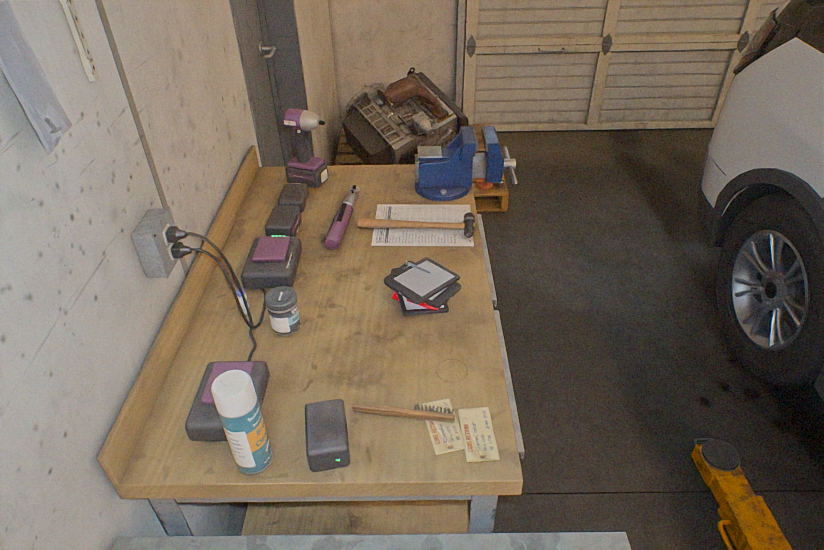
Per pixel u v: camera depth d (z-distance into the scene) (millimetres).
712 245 2580
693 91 4089
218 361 1173
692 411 2225
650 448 2097
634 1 3723
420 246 1565
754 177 2185
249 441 966
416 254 1536
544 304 2734
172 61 1311
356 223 1661
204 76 1511
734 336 2417
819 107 1911
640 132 4221
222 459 1047
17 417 787
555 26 3818
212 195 1557
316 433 1018
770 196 2185
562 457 2074
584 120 4222
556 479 2005
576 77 4028
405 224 1614
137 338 1128
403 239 1591
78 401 929
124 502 1069
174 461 1045
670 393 2297
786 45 2110
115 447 999
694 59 3951
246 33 2438
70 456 906
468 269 1480
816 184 1897
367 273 1475
